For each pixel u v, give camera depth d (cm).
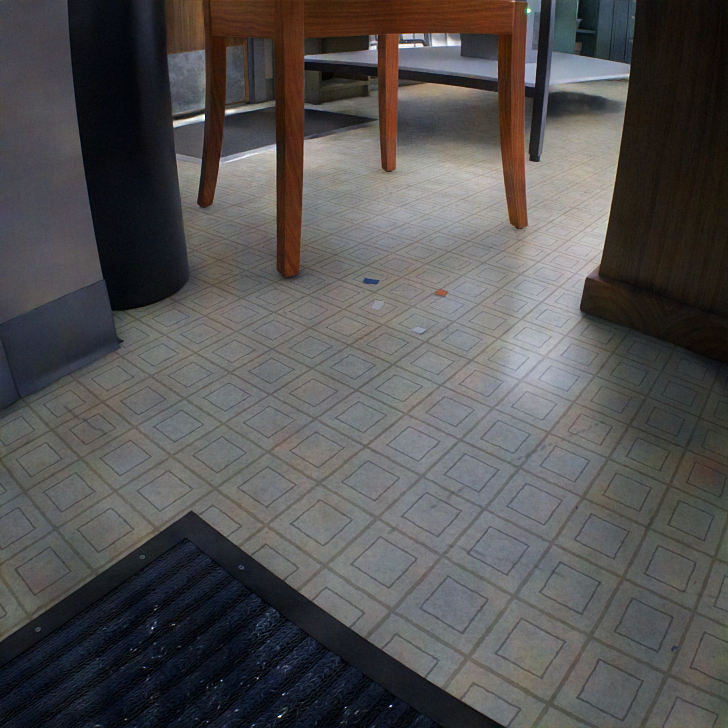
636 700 39.1
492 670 42.4
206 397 71.6
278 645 43.6
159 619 44.9
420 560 51.8
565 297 95.6
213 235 116.3
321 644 43.9
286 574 50.2
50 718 36.0
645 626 44.9
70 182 67.4
